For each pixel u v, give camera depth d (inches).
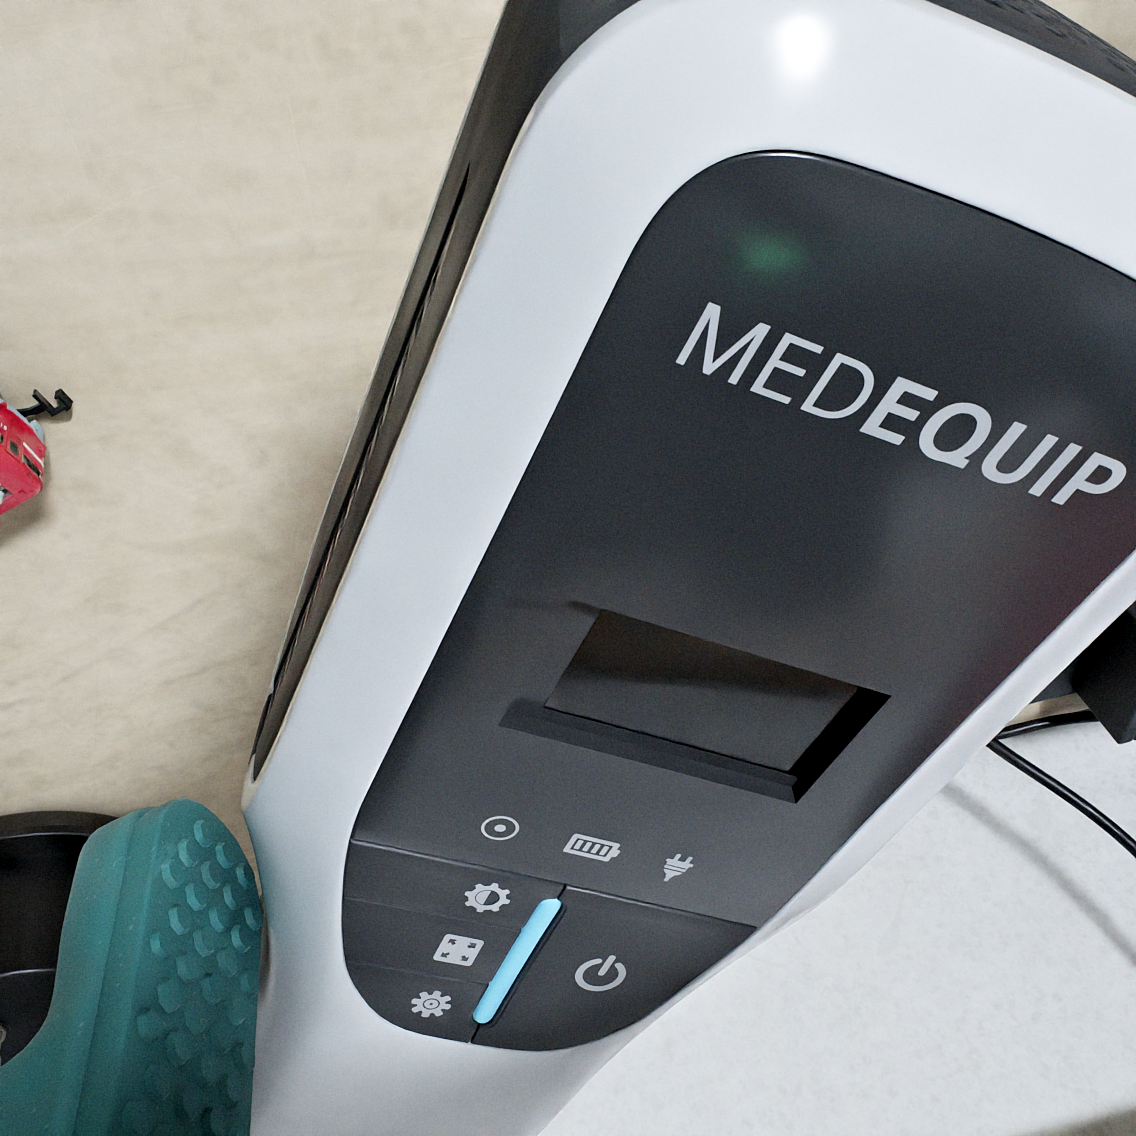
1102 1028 14.94
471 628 3.47
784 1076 14.65
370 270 9.31
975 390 2.99
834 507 3.22
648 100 2.54
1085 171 2.69
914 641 3.60
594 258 2.71
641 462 3.09
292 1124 5.33
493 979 4.74
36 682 11.39
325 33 8.03
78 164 8.19
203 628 11.49
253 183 8.59
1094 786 17.57
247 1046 4.37
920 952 15.75
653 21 2.51
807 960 15.74
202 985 4.30
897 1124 14.19
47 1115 3.58
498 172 2.90
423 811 4.04
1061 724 17.10
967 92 2.59
